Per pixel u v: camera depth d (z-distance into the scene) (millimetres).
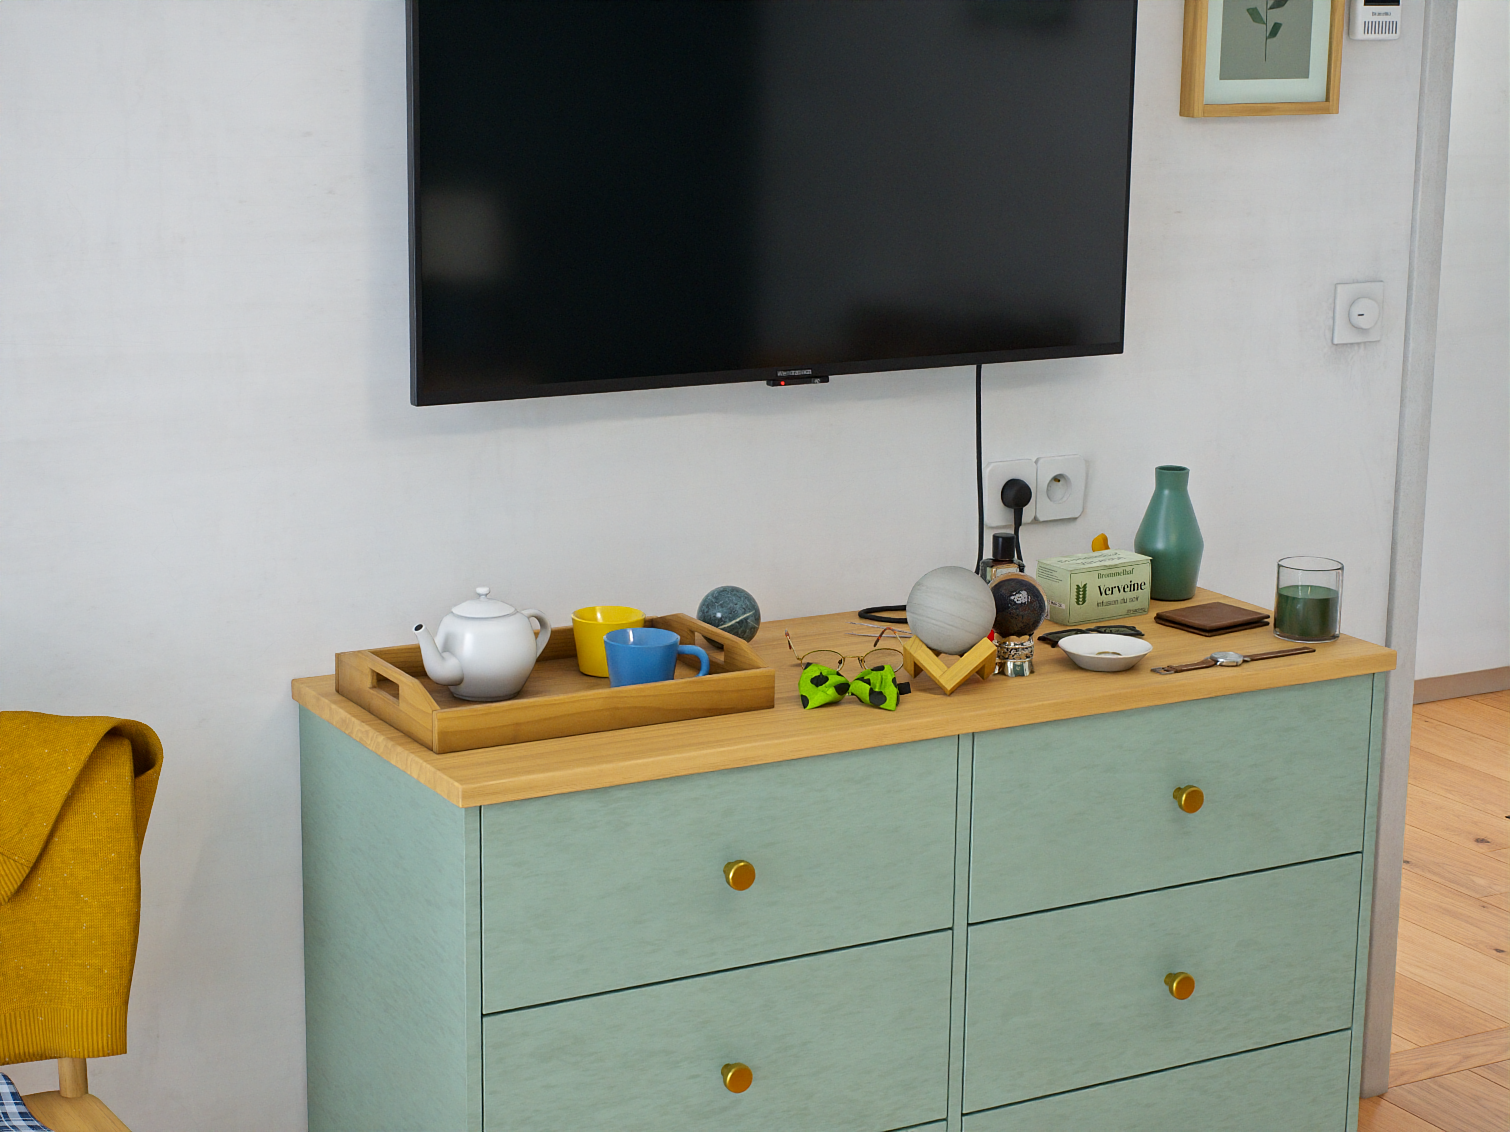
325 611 3293
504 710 3022
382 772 3089
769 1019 3143
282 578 3260
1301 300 3909
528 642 3165
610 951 3026
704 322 3376
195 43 3091
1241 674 3366
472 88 3176
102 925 2993
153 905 3260
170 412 3157
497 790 2911
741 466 3527
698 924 3073
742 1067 3101
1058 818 3286
